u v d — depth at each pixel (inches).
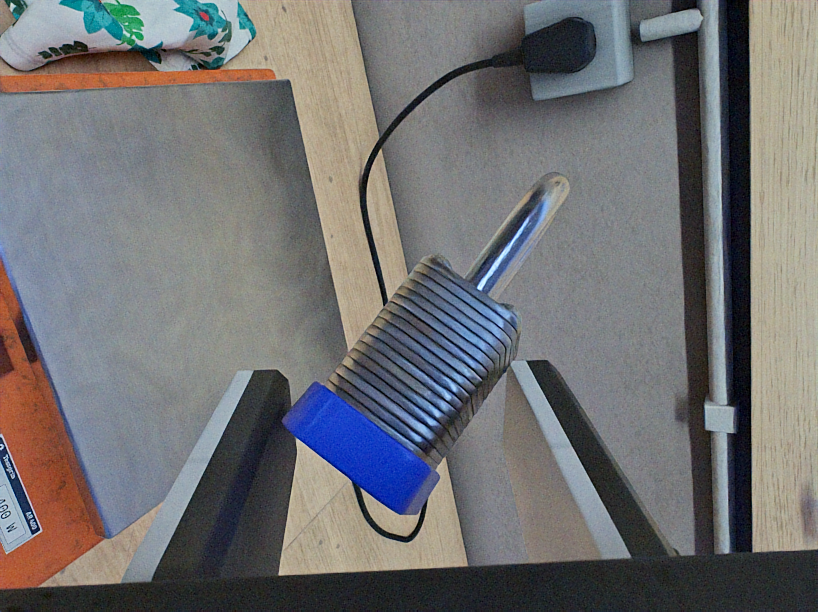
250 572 3.04
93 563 14.78
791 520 21.66
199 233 12.90
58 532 11.14
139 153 11.67
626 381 24.21
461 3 21.54
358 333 23.94
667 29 18.27
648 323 22.85
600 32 17.95
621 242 22.14
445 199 24.89
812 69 16.39
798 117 16.95
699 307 21.72
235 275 13.76
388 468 3.33
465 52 22.15
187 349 12.67
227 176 13.53
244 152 13.95
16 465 10.51
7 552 10.39
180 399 12.53
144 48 13.60
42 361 10.20
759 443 21.12
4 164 9.65
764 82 17.01
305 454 21.35
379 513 25.35
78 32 12.66
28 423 10.67
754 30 16.66
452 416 3.52
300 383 15.66
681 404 23.48
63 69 14.03
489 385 3.99
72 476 11.35
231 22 15.90
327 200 22.22
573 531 2.87
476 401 3.86
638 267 22.20
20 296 9.88
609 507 2.77
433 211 25.38
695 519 25.16
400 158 25.14
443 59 22.64
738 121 18.93
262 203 14.45
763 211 18.27
